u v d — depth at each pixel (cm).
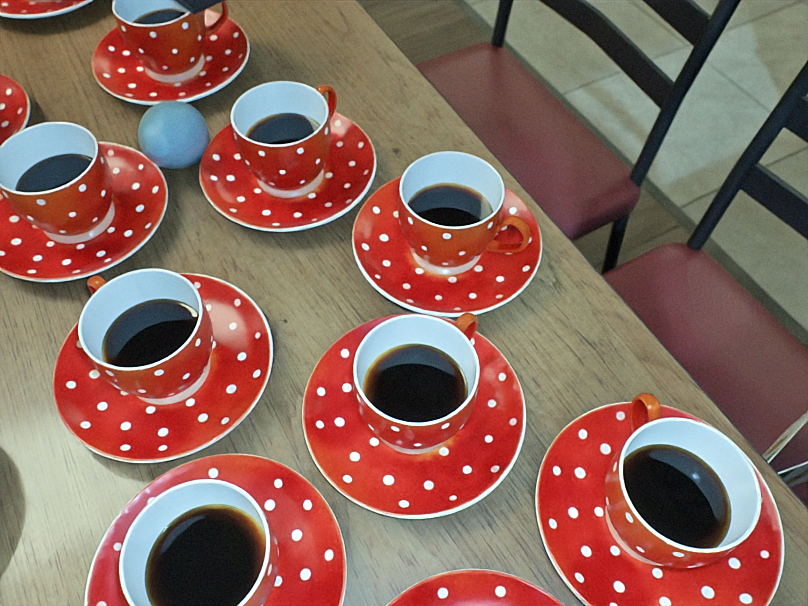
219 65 70.6
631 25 200.5
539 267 57.9
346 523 45.8
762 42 196.7
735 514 41.2
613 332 54.3
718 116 178.9
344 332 54.1
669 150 171.6
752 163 80.4
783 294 147.4
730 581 42.8
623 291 88.4
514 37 196.7
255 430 49.4
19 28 75.4
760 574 42.6
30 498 46.4
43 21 76.1
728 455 41.6
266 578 37.1
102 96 69.3
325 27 76.1
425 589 41.6
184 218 60.4
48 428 49.3
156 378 44.4
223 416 48.4
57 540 44.9
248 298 53.1
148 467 47.7
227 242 59.0
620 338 54.0
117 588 42.0
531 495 47.0
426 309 52.8
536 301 55.9
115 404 49.3
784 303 146.1
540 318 55.0
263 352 50.8
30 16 73.0
